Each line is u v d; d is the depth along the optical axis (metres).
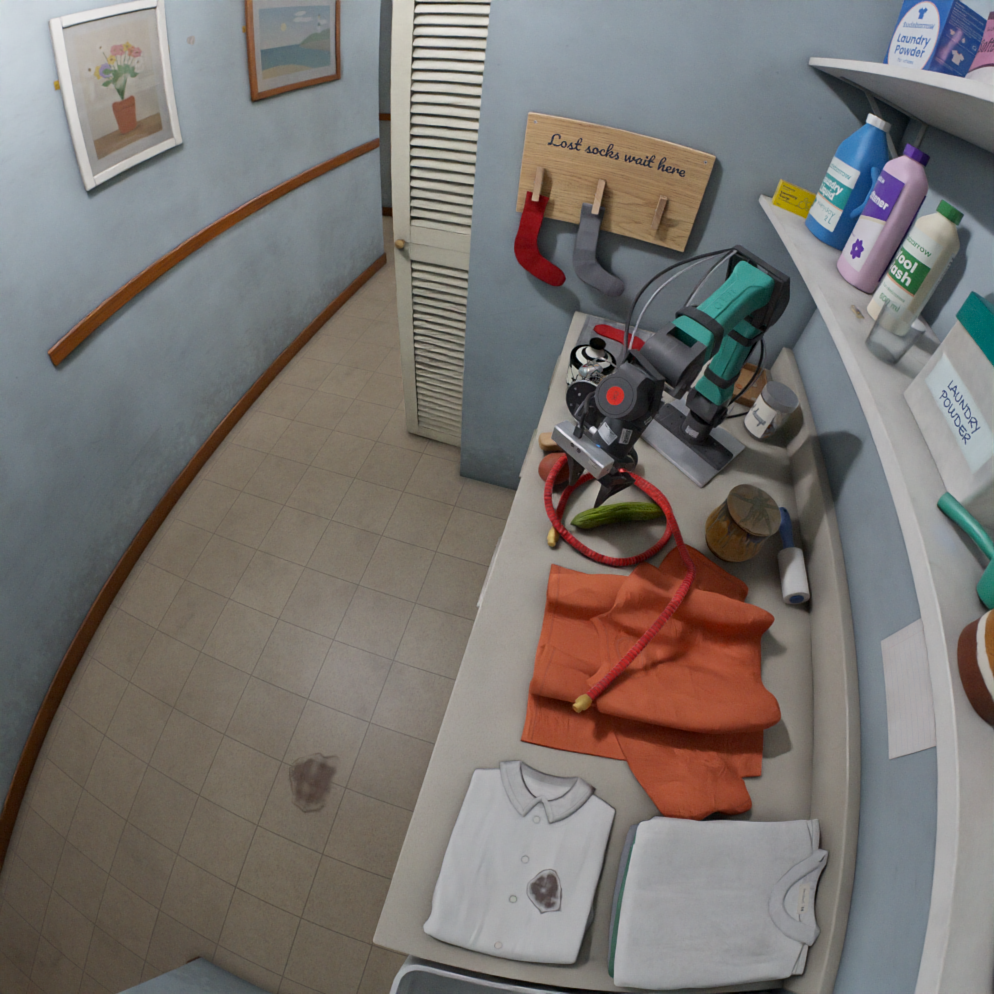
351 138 2.095
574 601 0.712
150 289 1.307
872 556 0.680
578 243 1.089
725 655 0.706
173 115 1.007
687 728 0.591
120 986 0.669
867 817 0.478
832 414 0.910
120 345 1.262
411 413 2.029
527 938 0.448
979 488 0.301
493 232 1.145
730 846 0.488
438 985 0.609
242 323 1.896
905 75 0.302
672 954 0.403
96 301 1.093
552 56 0.750
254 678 1.430
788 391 0.979
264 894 1.029
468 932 0.447
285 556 1.714
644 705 0.607
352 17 1.527
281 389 2.241
